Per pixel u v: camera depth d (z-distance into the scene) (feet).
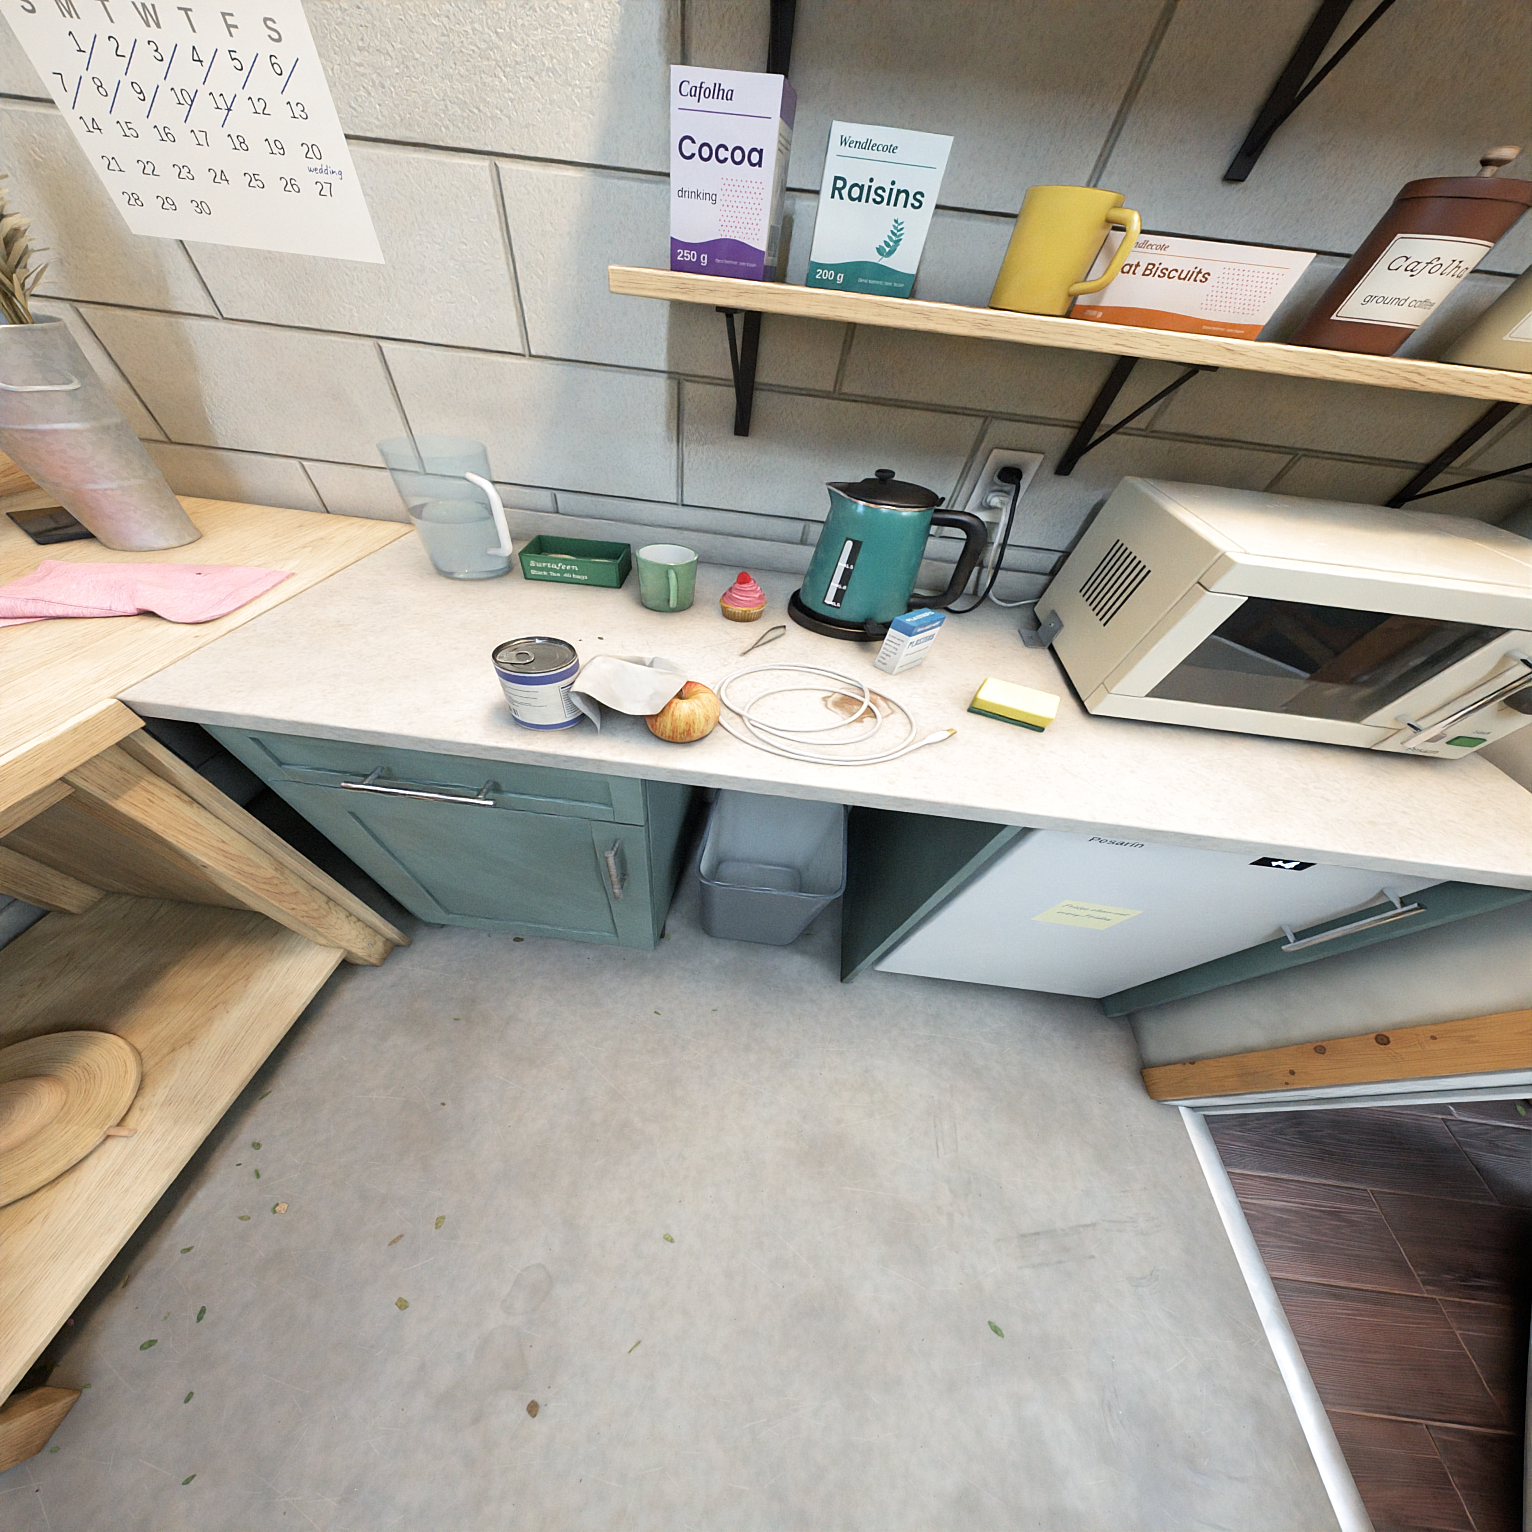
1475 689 1.931
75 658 1.974
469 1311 2.673
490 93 1.802
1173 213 1.859
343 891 3.189
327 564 2.684
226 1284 2.667
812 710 2.141
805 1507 2.335
